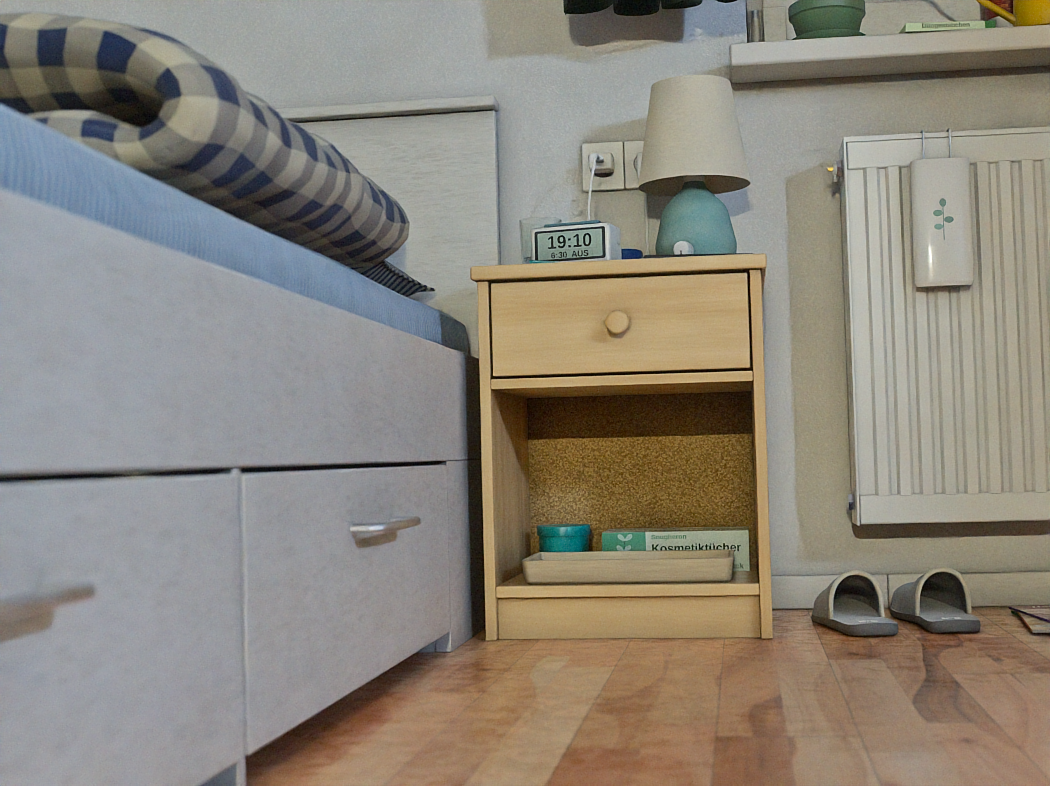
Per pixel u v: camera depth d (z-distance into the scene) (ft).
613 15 7.738
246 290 3.692
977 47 7.067
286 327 4.012
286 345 4.007
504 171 7.792
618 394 7.440
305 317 4.192
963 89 7.436
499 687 5.147
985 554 7.316
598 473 7.548
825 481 7.457
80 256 2.754
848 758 3.804
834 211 7.511
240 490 3.618
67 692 2.633
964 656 5.586
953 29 7.103
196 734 3.247
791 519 7.475
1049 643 5.873
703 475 7.464
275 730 3.793
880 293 7.023
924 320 6.985
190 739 3.211
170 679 3.112
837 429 7.459
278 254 4.420
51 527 2.595
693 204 7.020
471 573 6.616
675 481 7.485
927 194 6.877
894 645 5.960
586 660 5.773
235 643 3.519
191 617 3.243
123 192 3.301
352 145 7.787
